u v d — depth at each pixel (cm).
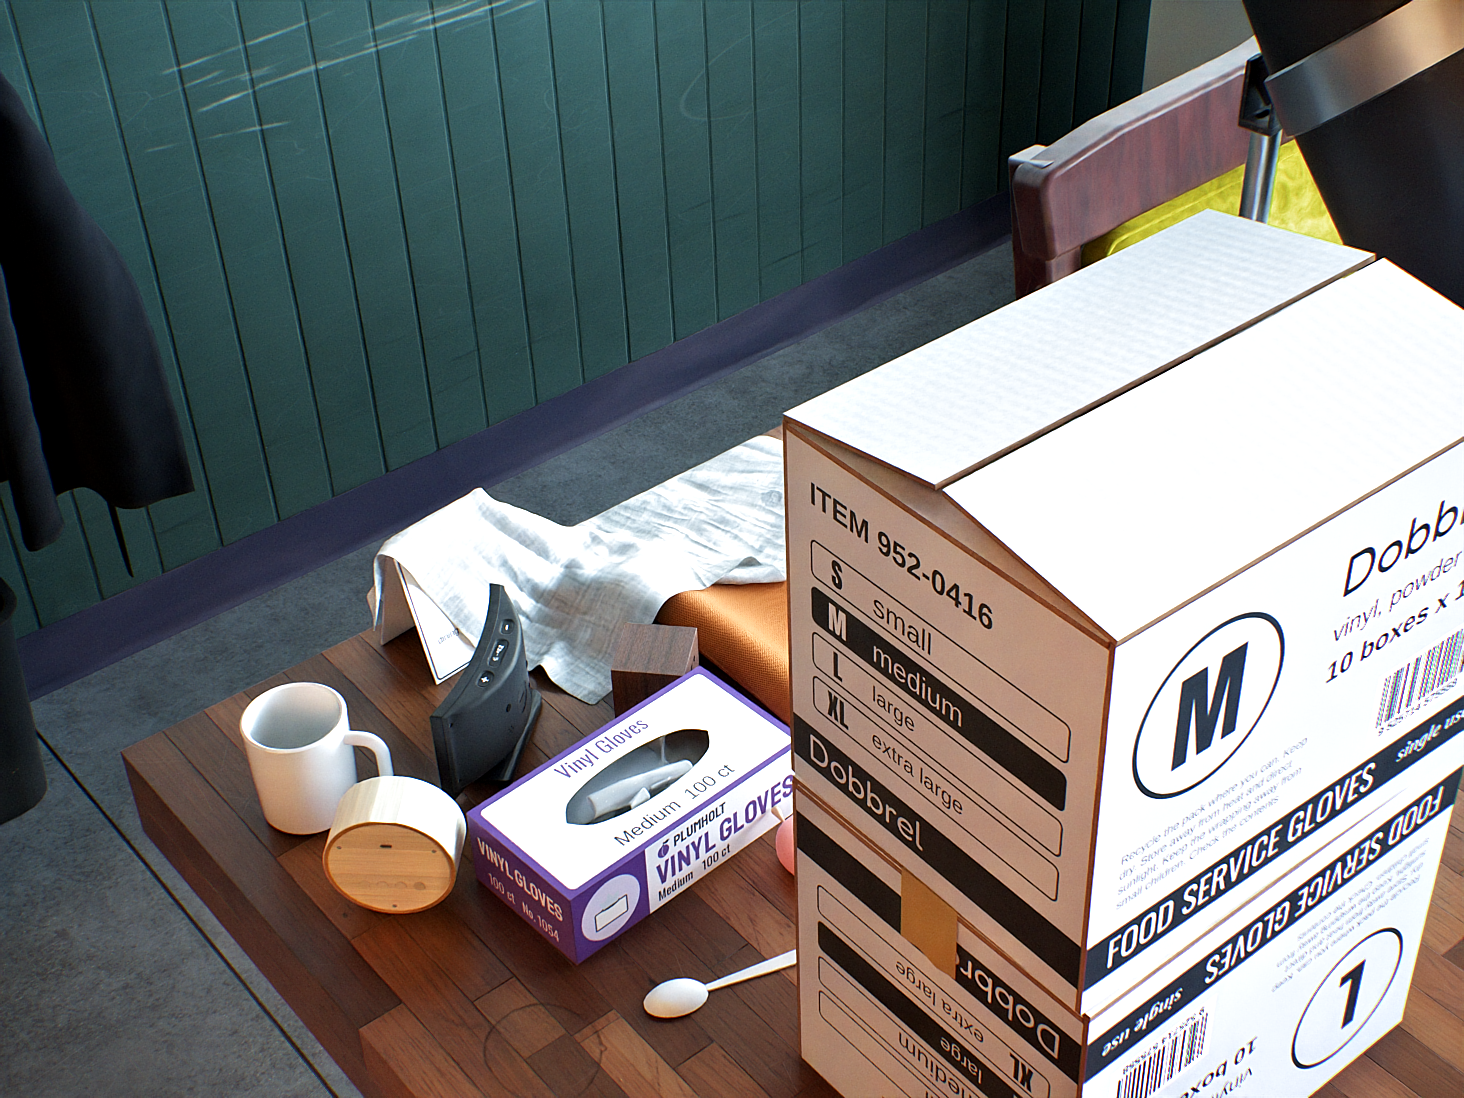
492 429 329.7
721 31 321.3
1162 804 112.1
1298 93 153.9
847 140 350.0
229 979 257.3
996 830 117.0
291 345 298.0
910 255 373.9
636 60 313.4
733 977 155.9
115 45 260.8
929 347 121.7
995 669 110.4
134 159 269.4
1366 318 119.6
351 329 303.3
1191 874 118.3
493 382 325.4
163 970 258.8
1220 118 216.9
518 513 184.7
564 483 334.5
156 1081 245.9
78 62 258.9
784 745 165.2
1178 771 111.5
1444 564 119.3
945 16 351.0
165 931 263.7
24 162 245.7
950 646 113.0
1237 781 116.3
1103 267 127.8
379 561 176.7
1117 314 122.0
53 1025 252.9
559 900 154.6
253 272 288.4
